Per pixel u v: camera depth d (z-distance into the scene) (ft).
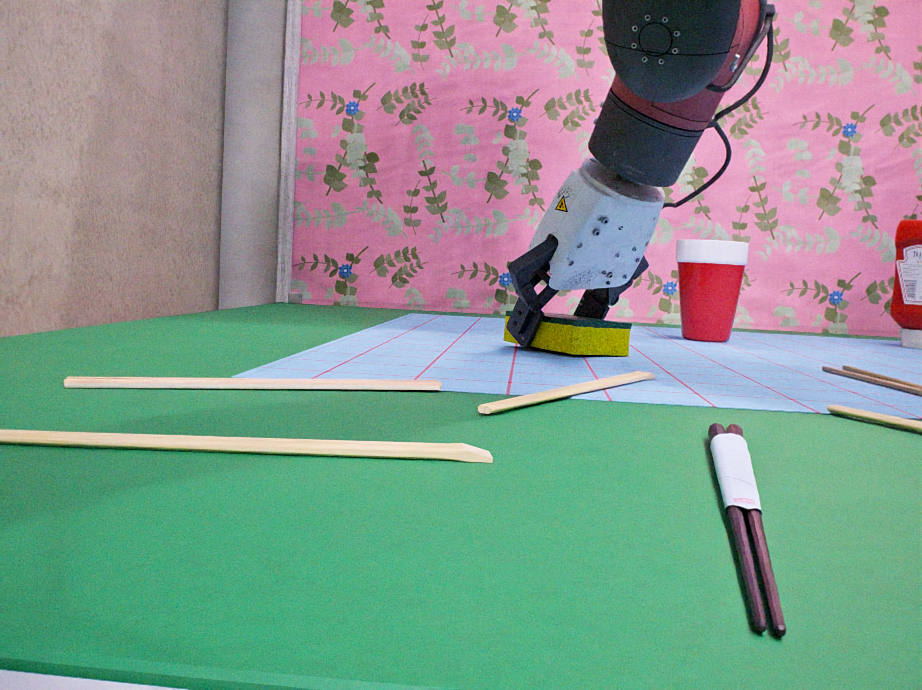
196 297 4.747
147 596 0.605
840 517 0.910
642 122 2.202
